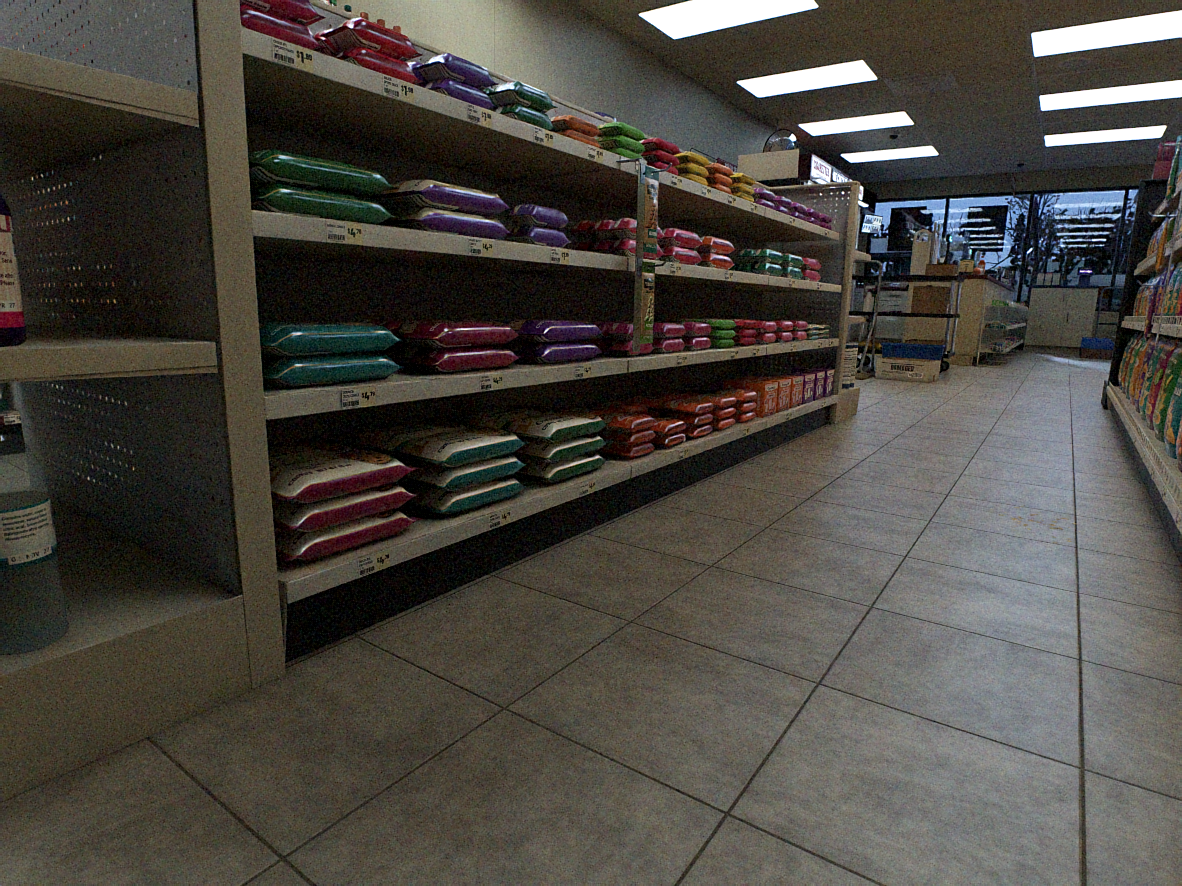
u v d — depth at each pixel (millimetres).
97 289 1011
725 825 694
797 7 4784
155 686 808
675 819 701
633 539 1549
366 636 1074
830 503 1868
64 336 875
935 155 9213
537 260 1320
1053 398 4351
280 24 901
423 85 1212
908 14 4833
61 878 602
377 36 1025
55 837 649
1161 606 1233
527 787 745
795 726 864
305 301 1333
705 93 6611
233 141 798
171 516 973
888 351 5608
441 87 1140
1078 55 5446
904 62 5788
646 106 5792
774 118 7671
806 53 5666
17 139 858
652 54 5760
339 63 955
